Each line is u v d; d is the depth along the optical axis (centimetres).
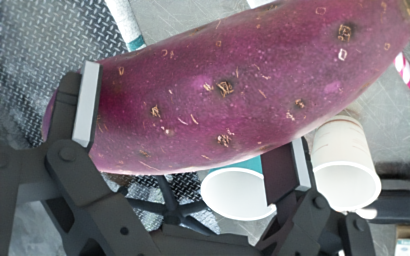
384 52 14.0
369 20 13.7
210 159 16.3
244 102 14.5
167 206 210.0
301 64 13.8
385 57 14.2
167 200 207.2
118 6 52.4
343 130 50.0
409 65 46.3
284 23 14.2
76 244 13.5
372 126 52.7
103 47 167.2
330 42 13.8
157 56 16.2
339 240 17.1
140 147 16.7
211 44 15.1
